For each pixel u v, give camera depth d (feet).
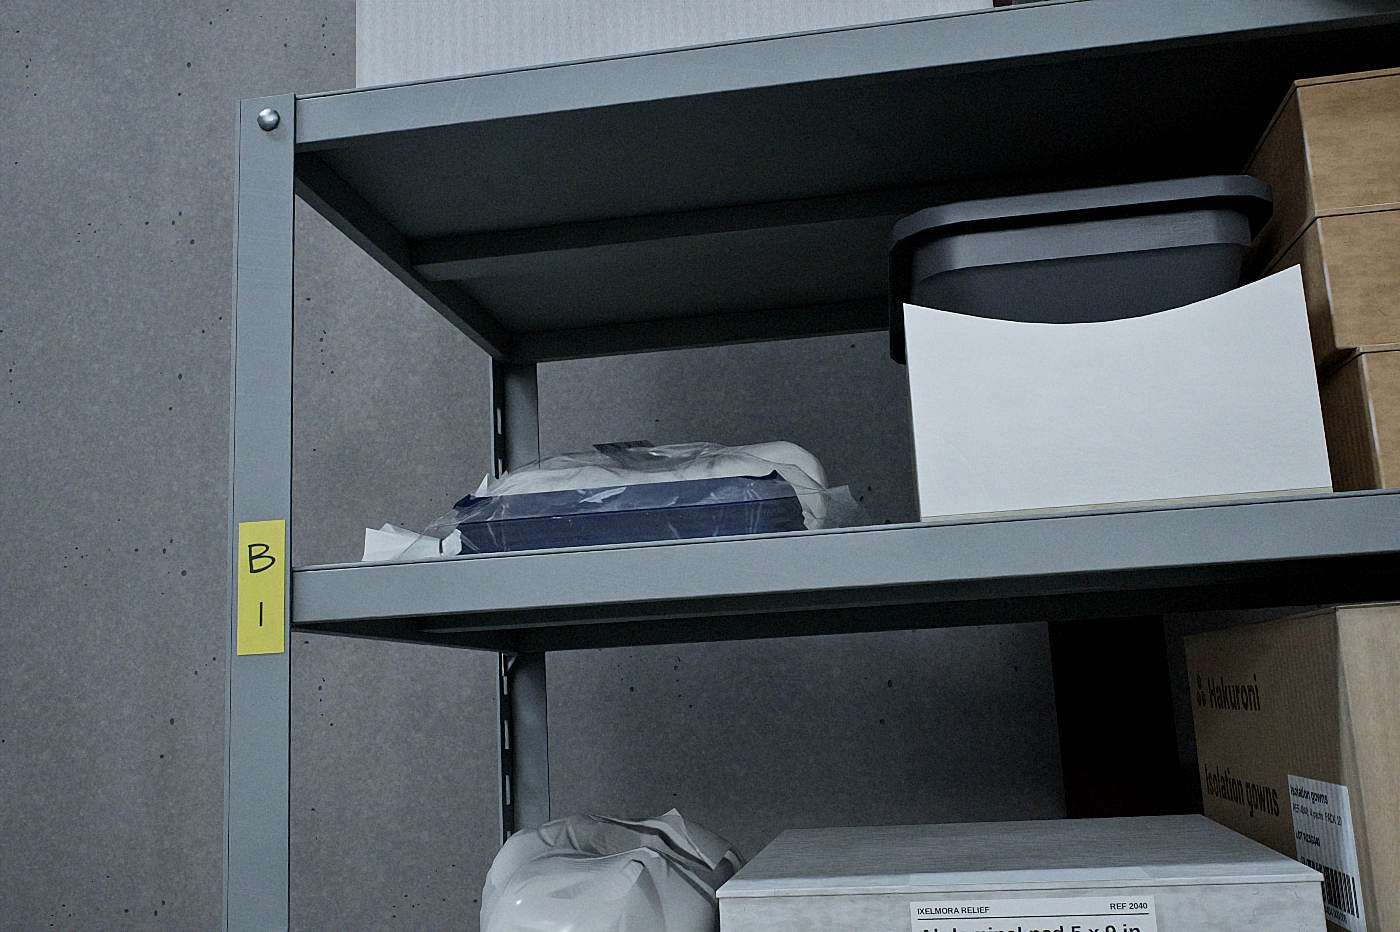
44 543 5.423
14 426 5.545
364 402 5.311
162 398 5.458
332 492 5.262
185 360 5.473
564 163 2.874
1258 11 2.245
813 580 2.193
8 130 5.821
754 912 2.159
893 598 2.945
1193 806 4.546
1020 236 2.393
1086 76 2.589
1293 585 3.644
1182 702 4.614
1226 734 2.852
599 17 2.629
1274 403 2.157
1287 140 2.357
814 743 4.787
